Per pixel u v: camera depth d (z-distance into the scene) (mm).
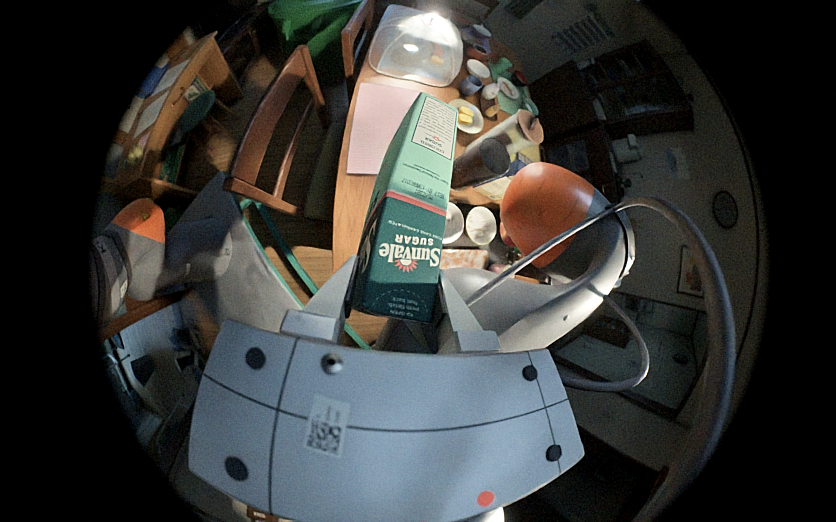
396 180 98
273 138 819
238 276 474
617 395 1037
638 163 911
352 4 264
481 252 621
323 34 397
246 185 279
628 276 1176
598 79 889
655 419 491
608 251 128
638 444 405
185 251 239
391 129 487
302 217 662
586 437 779
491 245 664
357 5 288
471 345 73
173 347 447
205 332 727
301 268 860
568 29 480
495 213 657
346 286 81
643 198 52
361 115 445
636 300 2602
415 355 52
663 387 746
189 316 651
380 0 479
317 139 947
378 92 447
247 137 225
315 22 280
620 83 579
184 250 235
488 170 406
